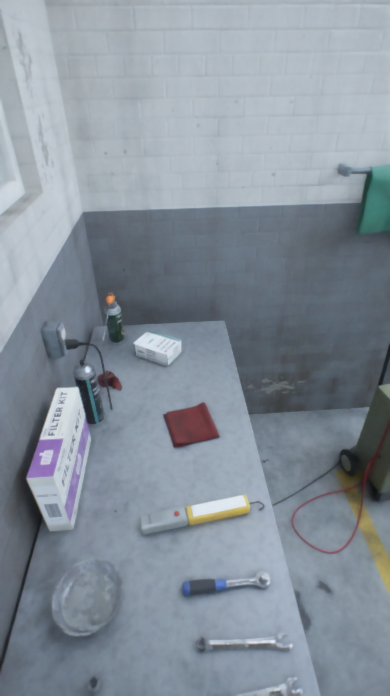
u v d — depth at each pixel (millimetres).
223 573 882
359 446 2037
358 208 1785
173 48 1393
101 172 1616
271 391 2424
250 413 2527
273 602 833
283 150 1617
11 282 912
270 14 1358
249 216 1769
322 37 1406
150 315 2038
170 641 778
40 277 1114
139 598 842
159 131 1543
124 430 1242
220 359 1546
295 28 1385
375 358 2328
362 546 1818
